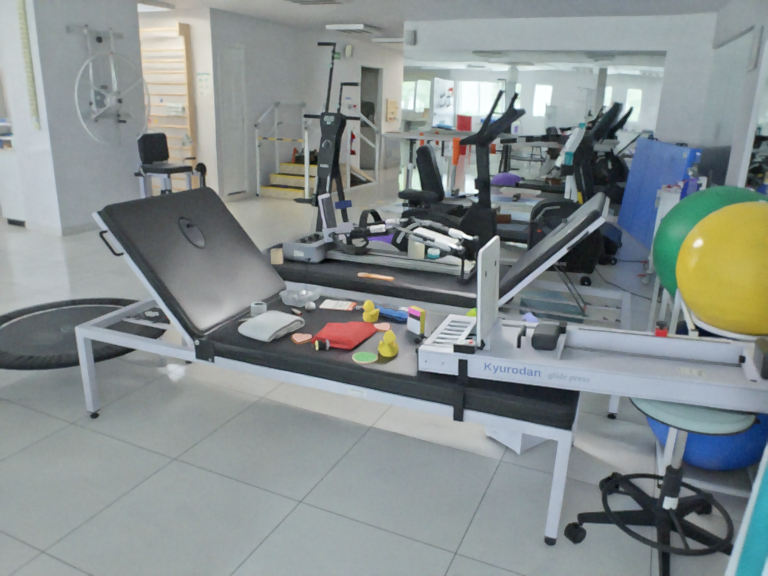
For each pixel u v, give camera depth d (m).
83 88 5.976
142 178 6.697
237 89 8.148
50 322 3.197
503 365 1.930
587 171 6.241
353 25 8.601
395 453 2.504
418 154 4.902
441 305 2.988
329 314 2.590
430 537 2.022
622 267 5.586
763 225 1.986
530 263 2.774
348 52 10.551
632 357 2.079
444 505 2.188
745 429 1.709
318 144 10.310
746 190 2.594
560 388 1.980
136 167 6.654
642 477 2.163
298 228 6.762
